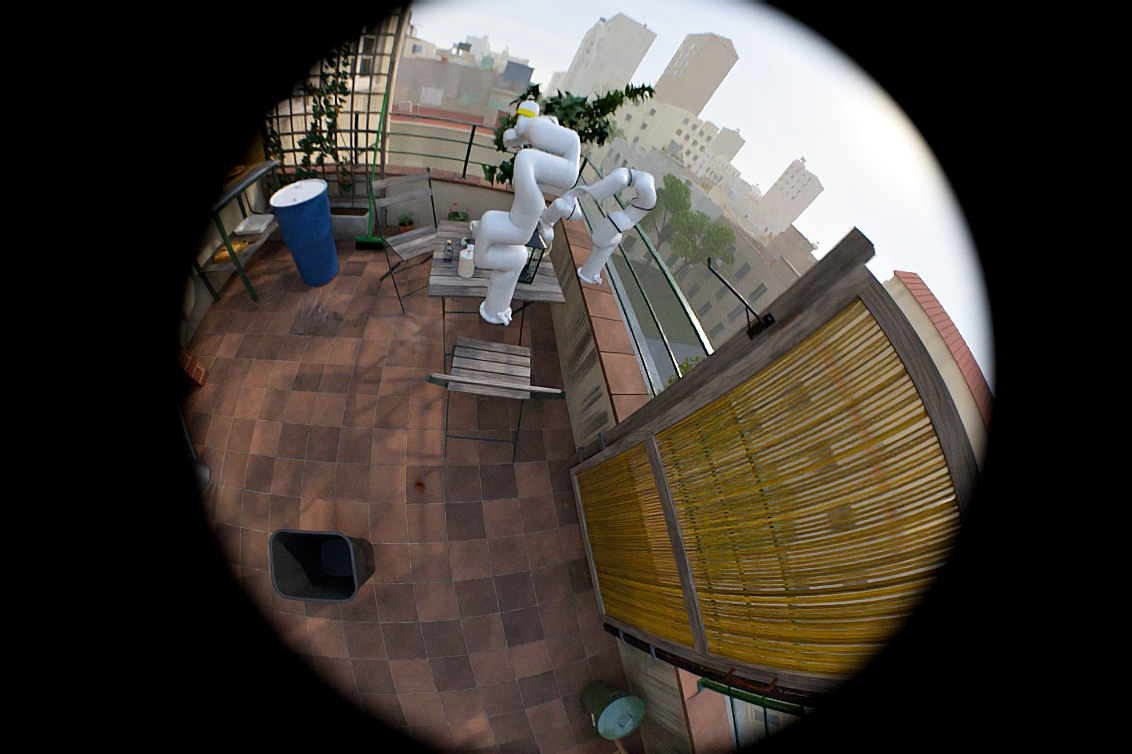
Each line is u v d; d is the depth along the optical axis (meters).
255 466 0.667
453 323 1.693
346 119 1.670
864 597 0.215
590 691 0.761
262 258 1.099
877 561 0.221
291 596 0.361
